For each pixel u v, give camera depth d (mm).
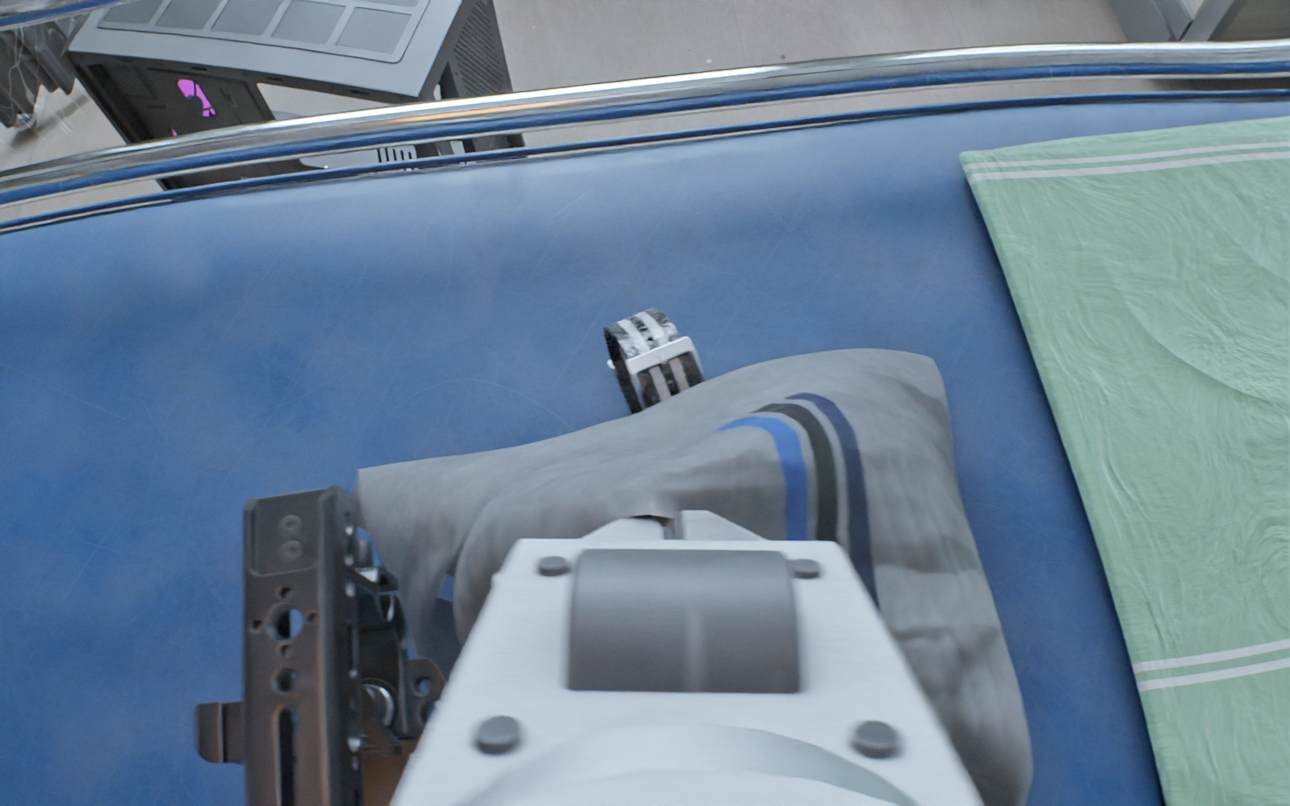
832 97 557
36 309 474
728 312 454
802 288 457
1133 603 376
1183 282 436
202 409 447
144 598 409
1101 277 438
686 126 1412
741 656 115
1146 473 399
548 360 450
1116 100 509
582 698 114
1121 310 431
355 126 545
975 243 462
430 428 439
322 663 220
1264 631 369
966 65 547
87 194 1414
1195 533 387
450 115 545
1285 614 371
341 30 893
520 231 482
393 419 442
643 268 468
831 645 128
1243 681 361
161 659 398
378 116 545
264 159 554
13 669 396
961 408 426
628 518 224
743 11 1501
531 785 79
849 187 481
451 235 483
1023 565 396
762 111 1418
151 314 469
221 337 463
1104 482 398
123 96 1019
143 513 425
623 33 1492
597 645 116
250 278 476
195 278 477
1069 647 382
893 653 125
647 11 1509
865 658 124
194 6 921
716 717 109
